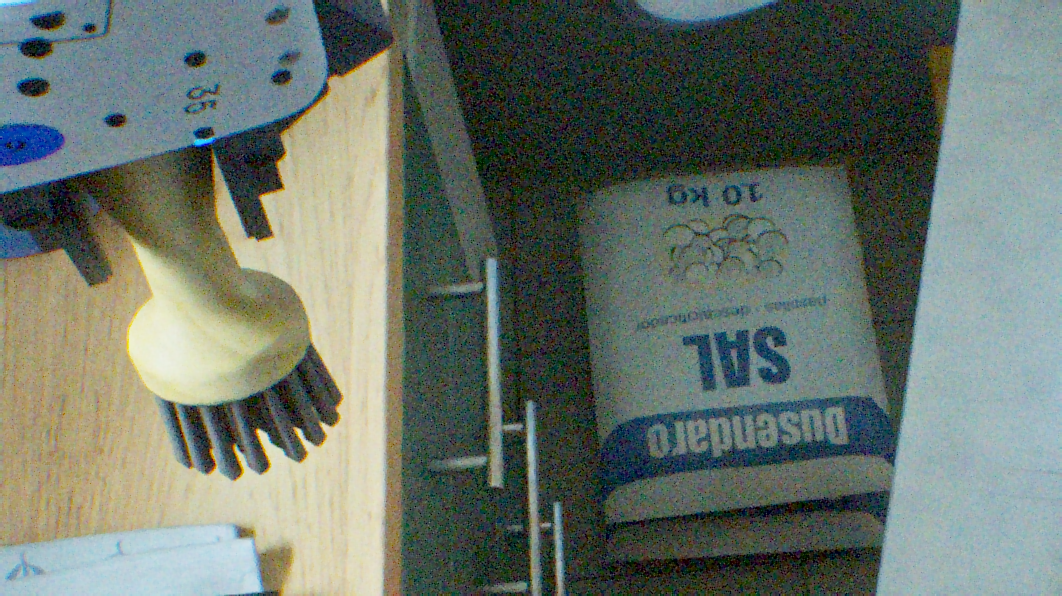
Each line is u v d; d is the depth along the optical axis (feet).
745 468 5.690
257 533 2.944
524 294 6.744
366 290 3.170
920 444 2.903
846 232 6.140
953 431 2.912
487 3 6.186
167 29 1.198
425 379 3.472
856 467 5.723
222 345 1.681
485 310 3.567
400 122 3.479
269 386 1.713
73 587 2.819
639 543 6.011
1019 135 3.197
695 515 5.962
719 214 6.086
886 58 6.572
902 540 2.820
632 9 0.731
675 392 5.747
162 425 3.048
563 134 6.777
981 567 2.793
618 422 5.740
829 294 5.920
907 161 6.987
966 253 3.080
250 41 1.257
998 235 3.095
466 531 3.814
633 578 6.162
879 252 6.787
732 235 6.035
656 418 5.704
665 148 6.890
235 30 1.236
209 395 1.693
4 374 3.104
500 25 6.277
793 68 6.574
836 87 6.679
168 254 1.629
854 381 5.783
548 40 6.355
